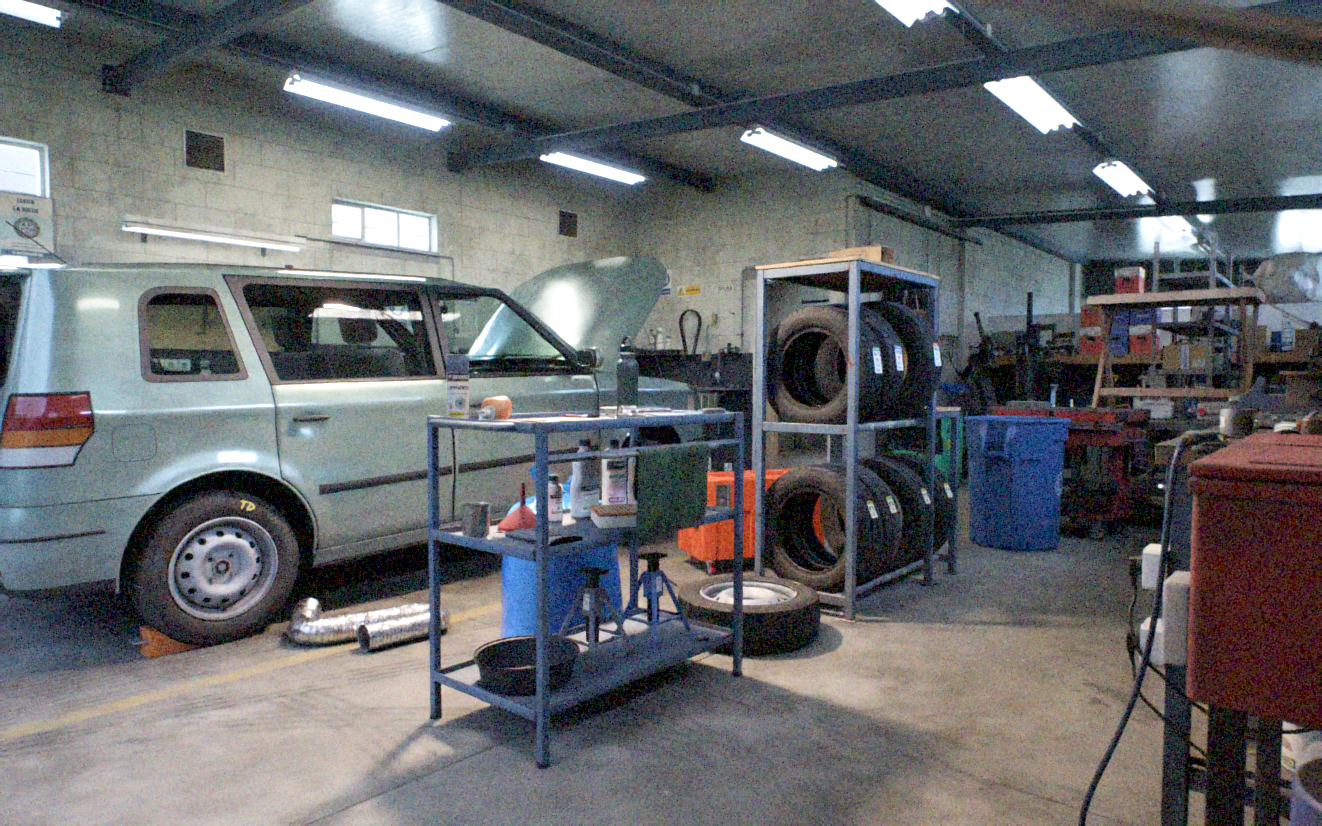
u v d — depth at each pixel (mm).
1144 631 1713
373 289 3686
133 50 5887
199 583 3055
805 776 2102
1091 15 438
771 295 12318
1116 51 4260
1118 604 3737
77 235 5669
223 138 6361
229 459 3083
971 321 10374
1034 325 9428
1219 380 9242
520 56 5502
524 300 5806
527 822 1878
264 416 3182
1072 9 443
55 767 2133
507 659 2515
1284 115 5663
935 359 3870
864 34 4713
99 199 5760
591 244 9425
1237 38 396
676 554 4763
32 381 2729
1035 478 4859
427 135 7742
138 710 2500
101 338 2841
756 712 2505
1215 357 6850
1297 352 8305
